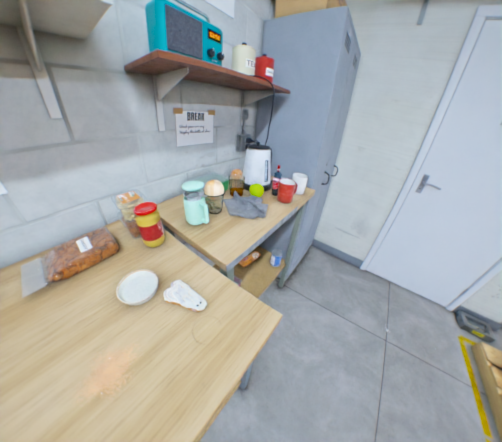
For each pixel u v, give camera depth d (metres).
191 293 0.380
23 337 0.244
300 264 1.709
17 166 0.332
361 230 1.551
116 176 0.552
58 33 0.294
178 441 0.180
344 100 0.999
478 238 0.985
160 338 0.295
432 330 1.110
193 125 0.731
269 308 0.379
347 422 0.699
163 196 0.751
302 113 0.881
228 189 0.907
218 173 0.991
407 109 0.990
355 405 0.760
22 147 0.329
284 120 0.958
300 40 0.718
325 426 0.689
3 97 0.274
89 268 0.404
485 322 1.084
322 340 1.081
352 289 1.465
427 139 0.979
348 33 0.664
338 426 0.687
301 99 0.851
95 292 0.351
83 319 0.295
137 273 0.399
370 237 1.519
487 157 0.818
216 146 0.897
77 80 0.366
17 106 0.297
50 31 0.281
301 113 0.885
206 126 0.790
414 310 1.269
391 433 0.649
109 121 0.469
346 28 0.624
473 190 0.921
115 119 0.481
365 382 0.853
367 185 1.370
